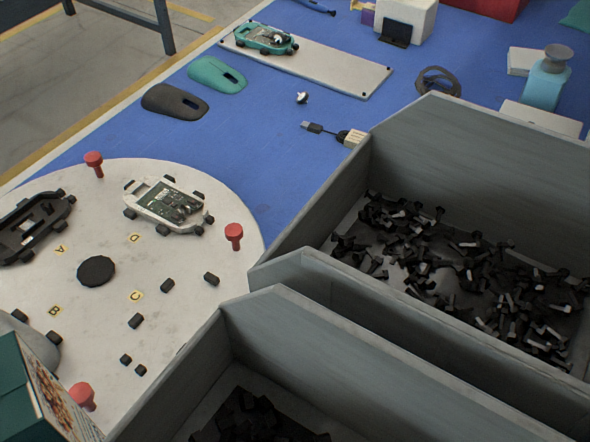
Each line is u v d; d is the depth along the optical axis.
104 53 2.553
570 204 0.226
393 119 0.249
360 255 0.240
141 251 0.638
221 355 0.212
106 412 0.512
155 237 0.652
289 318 0.169
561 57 0.782
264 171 0.775
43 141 2.137
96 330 0.569
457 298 0.232
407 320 0.166
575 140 0.208
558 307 0.227
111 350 0.554
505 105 0.790
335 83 0.904
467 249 0.248
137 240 0.649
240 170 0.776
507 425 0.139
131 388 0.527
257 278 0.204
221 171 0.774
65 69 2.464
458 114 0.227
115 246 0.643
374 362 0.157
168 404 0.189
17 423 0.240
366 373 0.165
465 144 0.236
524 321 0.223
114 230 0.659
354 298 0.175
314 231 0.247
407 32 0.978
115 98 2.322
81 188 0.706
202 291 0.602
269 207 0.729
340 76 0.917
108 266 0.616
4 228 0.657
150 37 2.649
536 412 0.160
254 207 0.729
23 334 0.526
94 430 0.358
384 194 0.287
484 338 0.152
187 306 0.589
